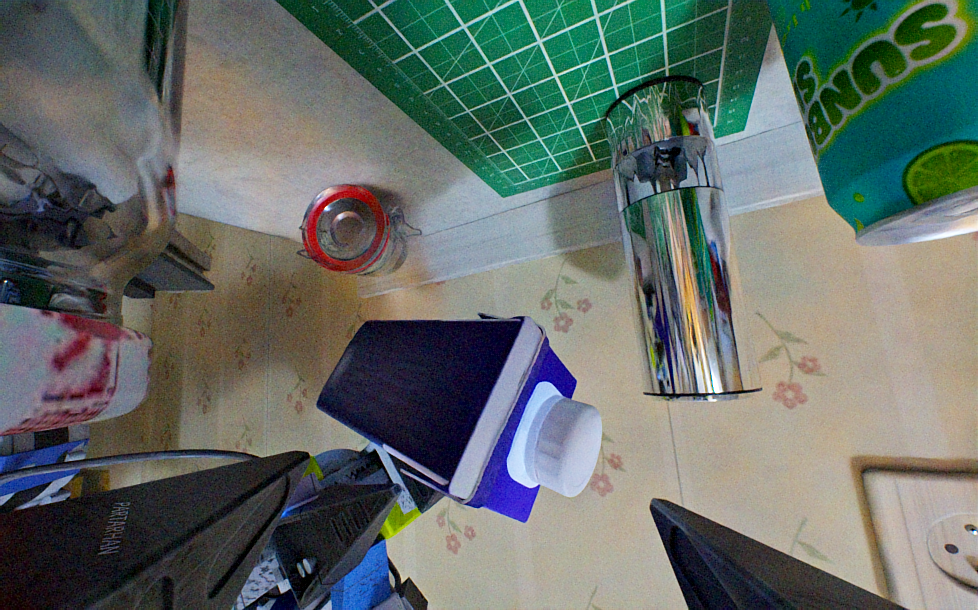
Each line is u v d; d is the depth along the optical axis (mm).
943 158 96
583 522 327
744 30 185
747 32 186
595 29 179
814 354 260
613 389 325
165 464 734
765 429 270
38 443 258
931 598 216
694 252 194
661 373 198
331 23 166
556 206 353
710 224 196
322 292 542
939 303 233
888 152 104
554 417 106
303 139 247
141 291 361
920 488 223
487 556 369
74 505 55
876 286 248
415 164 286
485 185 326
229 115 221
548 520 342
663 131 207
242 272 661
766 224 282
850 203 119
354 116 229
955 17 93
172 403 746
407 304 456
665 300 198
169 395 756
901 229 135
